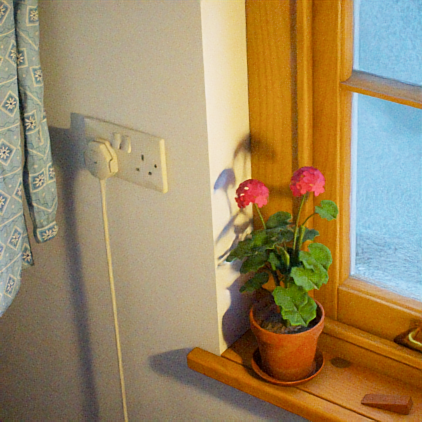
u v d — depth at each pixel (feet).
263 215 5.704
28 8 5.370
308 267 5.271
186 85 5.193
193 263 5.688
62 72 5.650
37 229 5.851
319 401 5.521
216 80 5.187
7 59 5.355
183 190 5.503
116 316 6.112
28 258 5.944
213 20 5.045
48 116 5.858
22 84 5.497
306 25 5.022
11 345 6.998
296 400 5.541
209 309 5.766
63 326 6.585
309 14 5.016
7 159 5.533
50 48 5.626
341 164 5.355
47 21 5.555
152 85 5.321
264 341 5.498
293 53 5.156
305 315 5.392
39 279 6.525
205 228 5.527
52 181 5.788
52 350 6.758
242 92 5.386
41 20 5.577
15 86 5.436
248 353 5.857
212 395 6.051
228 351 5.878
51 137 5.916
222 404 6.034
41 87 5.561
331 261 5.312
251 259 5.501
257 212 5.720
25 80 5.495
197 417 6.210
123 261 6.006
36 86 5.537
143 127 5.478
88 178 5.883
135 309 6.122
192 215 5.542
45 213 5.810
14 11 5.383
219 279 5.669
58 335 6.654
